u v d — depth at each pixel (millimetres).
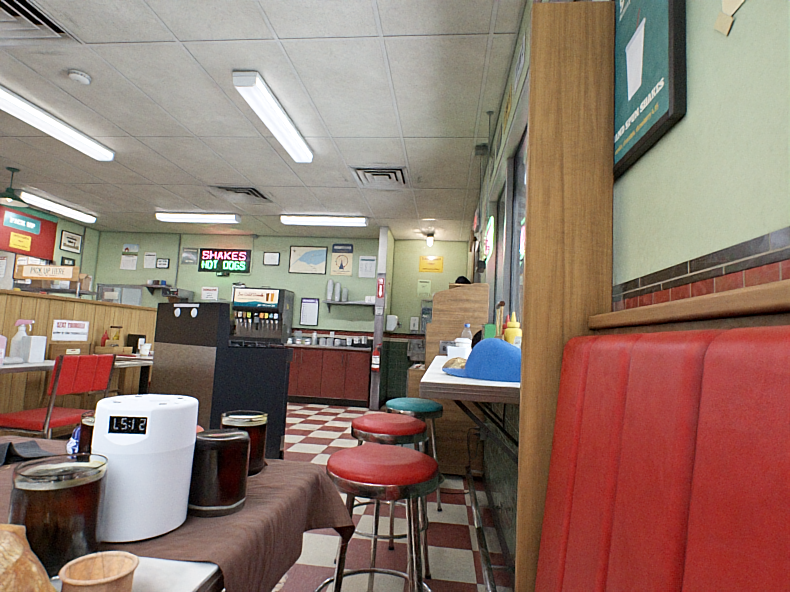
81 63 2882
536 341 846
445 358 2638
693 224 602
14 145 4294
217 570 465
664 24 683
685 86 633
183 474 549
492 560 2084
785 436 275
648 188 743
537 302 852
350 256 7431
